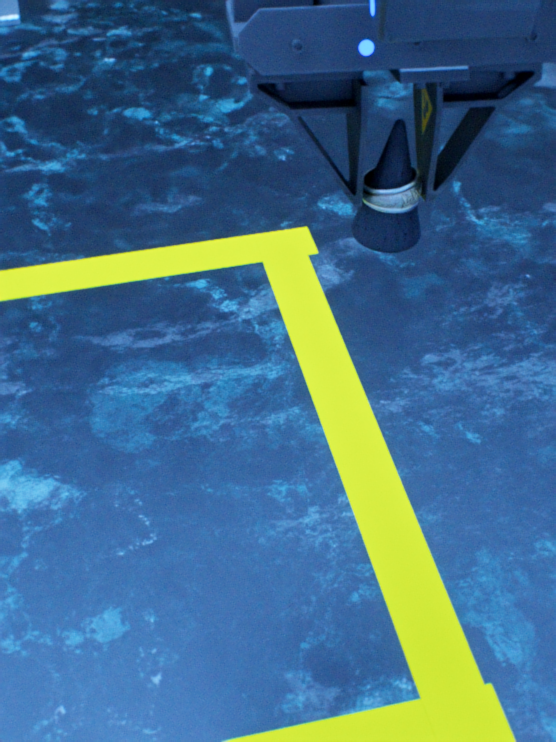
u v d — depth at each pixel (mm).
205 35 995
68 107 904
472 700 514
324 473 616
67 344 695
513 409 652
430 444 632
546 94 918
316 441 634
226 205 803
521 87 402
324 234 777
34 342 696
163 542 582
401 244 430
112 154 853
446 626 543
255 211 797
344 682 521
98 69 951
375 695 516
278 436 637
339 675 524
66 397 660
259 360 683
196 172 834
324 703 514
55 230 782
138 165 841
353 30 358
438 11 291
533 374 674
